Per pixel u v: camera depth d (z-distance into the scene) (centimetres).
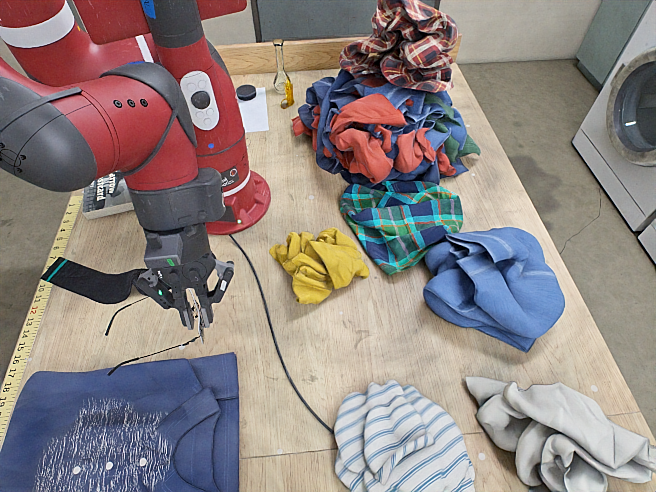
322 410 67.9
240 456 63.8
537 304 71.0
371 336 75.8
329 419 67.1
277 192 97.8
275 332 76.3
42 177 32.7
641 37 183.4
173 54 63.3
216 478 61.4
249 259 85.6
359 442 62.1
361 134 87.2
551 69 290.3
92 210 91.5
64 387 65.4
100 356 73.6
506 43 285.0
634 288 181.9
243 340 75.4
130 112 37.5
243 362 72.9
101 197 93.8
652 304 177.0
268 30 261.1
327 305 79.7
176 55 63.4
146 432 64.5
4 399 68.8
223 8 66.5
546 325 70.7
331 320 77.7
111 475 60.3
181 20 59.8
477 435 65.4
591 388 69.6
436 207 90.0
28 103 30.6
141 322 77.6
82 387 65.7
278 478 61.9
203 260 53.6
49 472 60.4
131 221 92.7
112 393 66.4
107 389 66.2
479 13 266.2
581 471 54.3
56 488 59.2
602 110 212.3
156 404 66.9
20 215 210.1
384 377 71.2
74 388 65.5
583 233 200.9
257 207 93.6
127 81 39.0
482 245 74.3
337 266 77.2
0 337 169.4
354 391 69.8
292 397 69.2
